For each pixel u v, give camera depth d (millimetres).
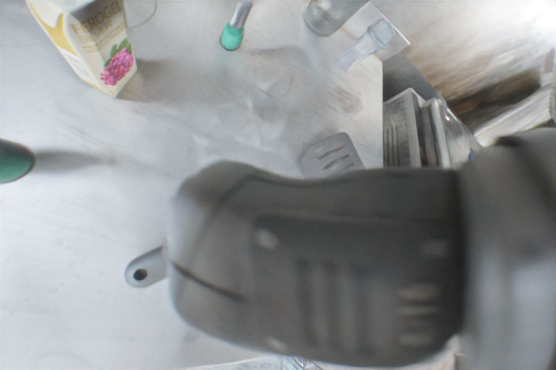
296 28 296
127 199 52
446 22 441
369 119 368
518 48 496
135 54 80
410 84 632
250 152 166
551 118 770
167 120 102
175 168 96
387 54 505
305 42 303
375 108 401
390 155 456
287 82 243
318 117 266
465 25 445
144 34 88
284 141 206
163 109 100
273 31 250
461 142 530
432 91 664
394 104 540
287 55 259
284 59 252
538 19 405
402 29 460
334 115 295
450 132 471
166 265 52
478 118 822
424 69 577
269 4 259
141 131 78
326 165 242
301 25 310
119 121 62
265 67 219
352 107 341
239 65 187
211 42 160
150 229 59
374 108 398
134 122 74
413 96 515
